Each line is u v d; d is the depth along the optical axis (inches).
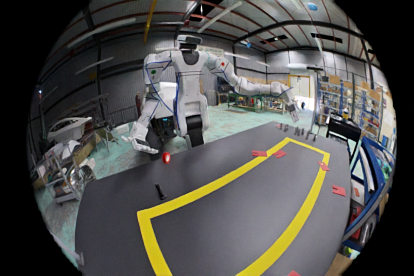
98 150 100.32
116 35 122.99
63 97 91.06
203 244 8.43
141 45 179.54
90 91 148.27
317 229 6.49
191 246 8.19
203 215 11.81
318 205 9.31
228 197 14.10
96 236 5.73
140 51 185.70
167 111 63.70
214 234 9.48
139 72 207.25
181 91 26.52
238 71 354.87
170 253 7.21
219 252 7.53
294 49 270.00
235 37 270.47
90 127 159.65
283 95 29.98
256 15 145.26
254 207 12.09
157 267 5.39
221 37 272.99
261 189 14.58
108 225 8.21
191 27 198.65
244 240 8.44
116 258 4.52
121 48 154.02
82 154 66.45
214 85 327.29
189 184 16.79
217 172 19.07
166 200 13.87
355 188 12.51
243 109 244.71
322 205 8.99
